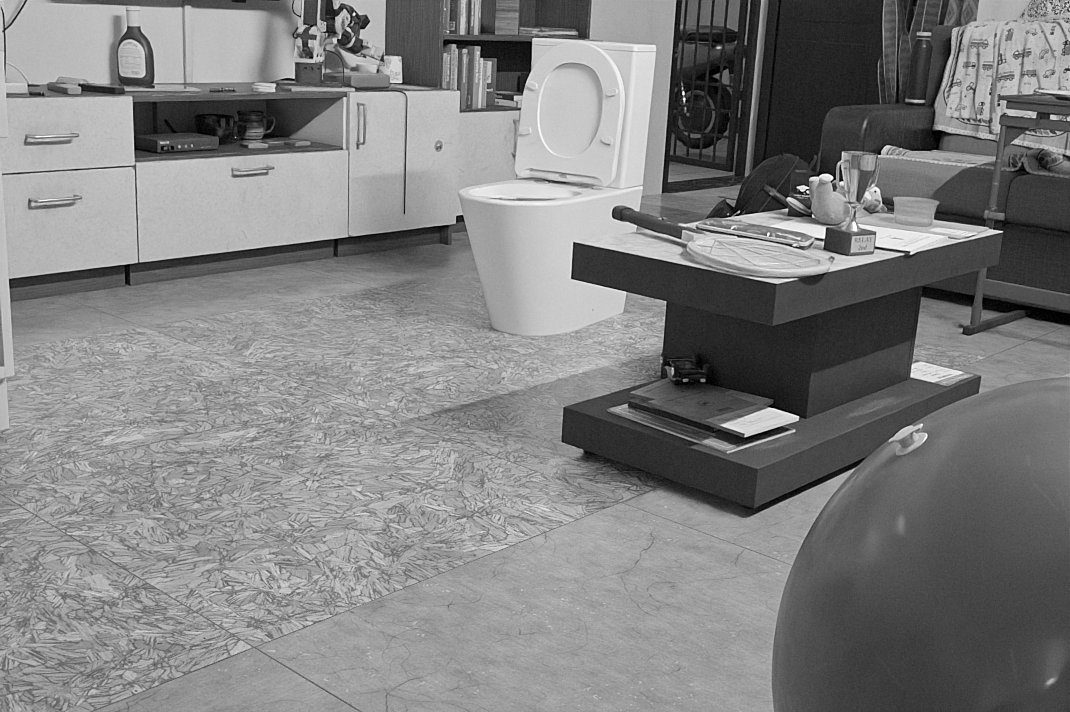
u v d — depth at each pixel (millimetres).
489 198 3250
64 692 1593
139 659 1680
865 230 2439
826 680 1052
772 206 4225
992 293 3661
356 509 2210
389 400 2820
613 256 2367
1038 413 1060
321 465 2408
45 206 3455
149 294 3680
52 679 1621
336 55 4630
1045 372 3334
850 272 2324
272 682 1641
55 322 3325
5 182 3359
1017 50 4346
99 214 3579
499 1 4866
